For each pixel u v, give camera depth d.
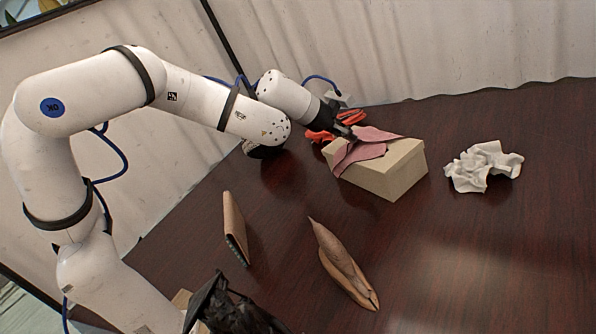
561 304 0.479
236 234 0.783
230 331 0.401
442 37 0.977
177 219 1.169
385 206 0.790
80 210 0.504
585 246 0.530
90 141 1.039
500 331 0.484
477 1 0.889
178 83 0.534
